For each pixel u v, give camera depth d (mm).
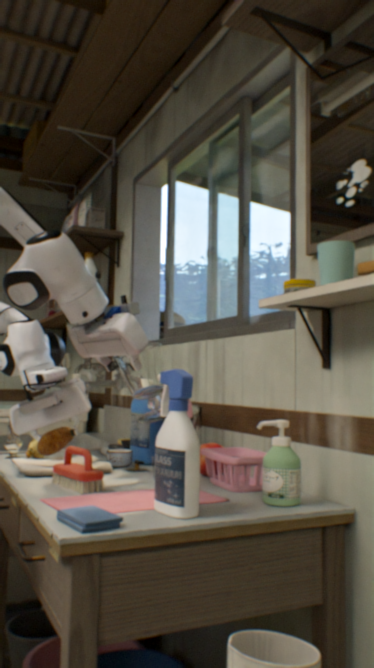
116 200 2479
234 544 950
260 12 1110
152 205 2297
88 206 2490
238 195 1564
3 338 3140
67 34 2568
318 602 1015
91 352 1184
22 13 2417
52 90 3001
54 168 2922
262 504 1057
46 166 2897
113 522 862
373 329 1029
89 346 1174
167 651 1748
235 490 1163
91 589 831
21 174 3247
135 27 1744
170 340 1867
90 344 1167
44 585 986
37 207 3270
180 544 908
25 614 1939
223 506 1034
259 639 810
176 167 1997
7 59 2736
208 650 1521
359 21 1108
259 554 970
